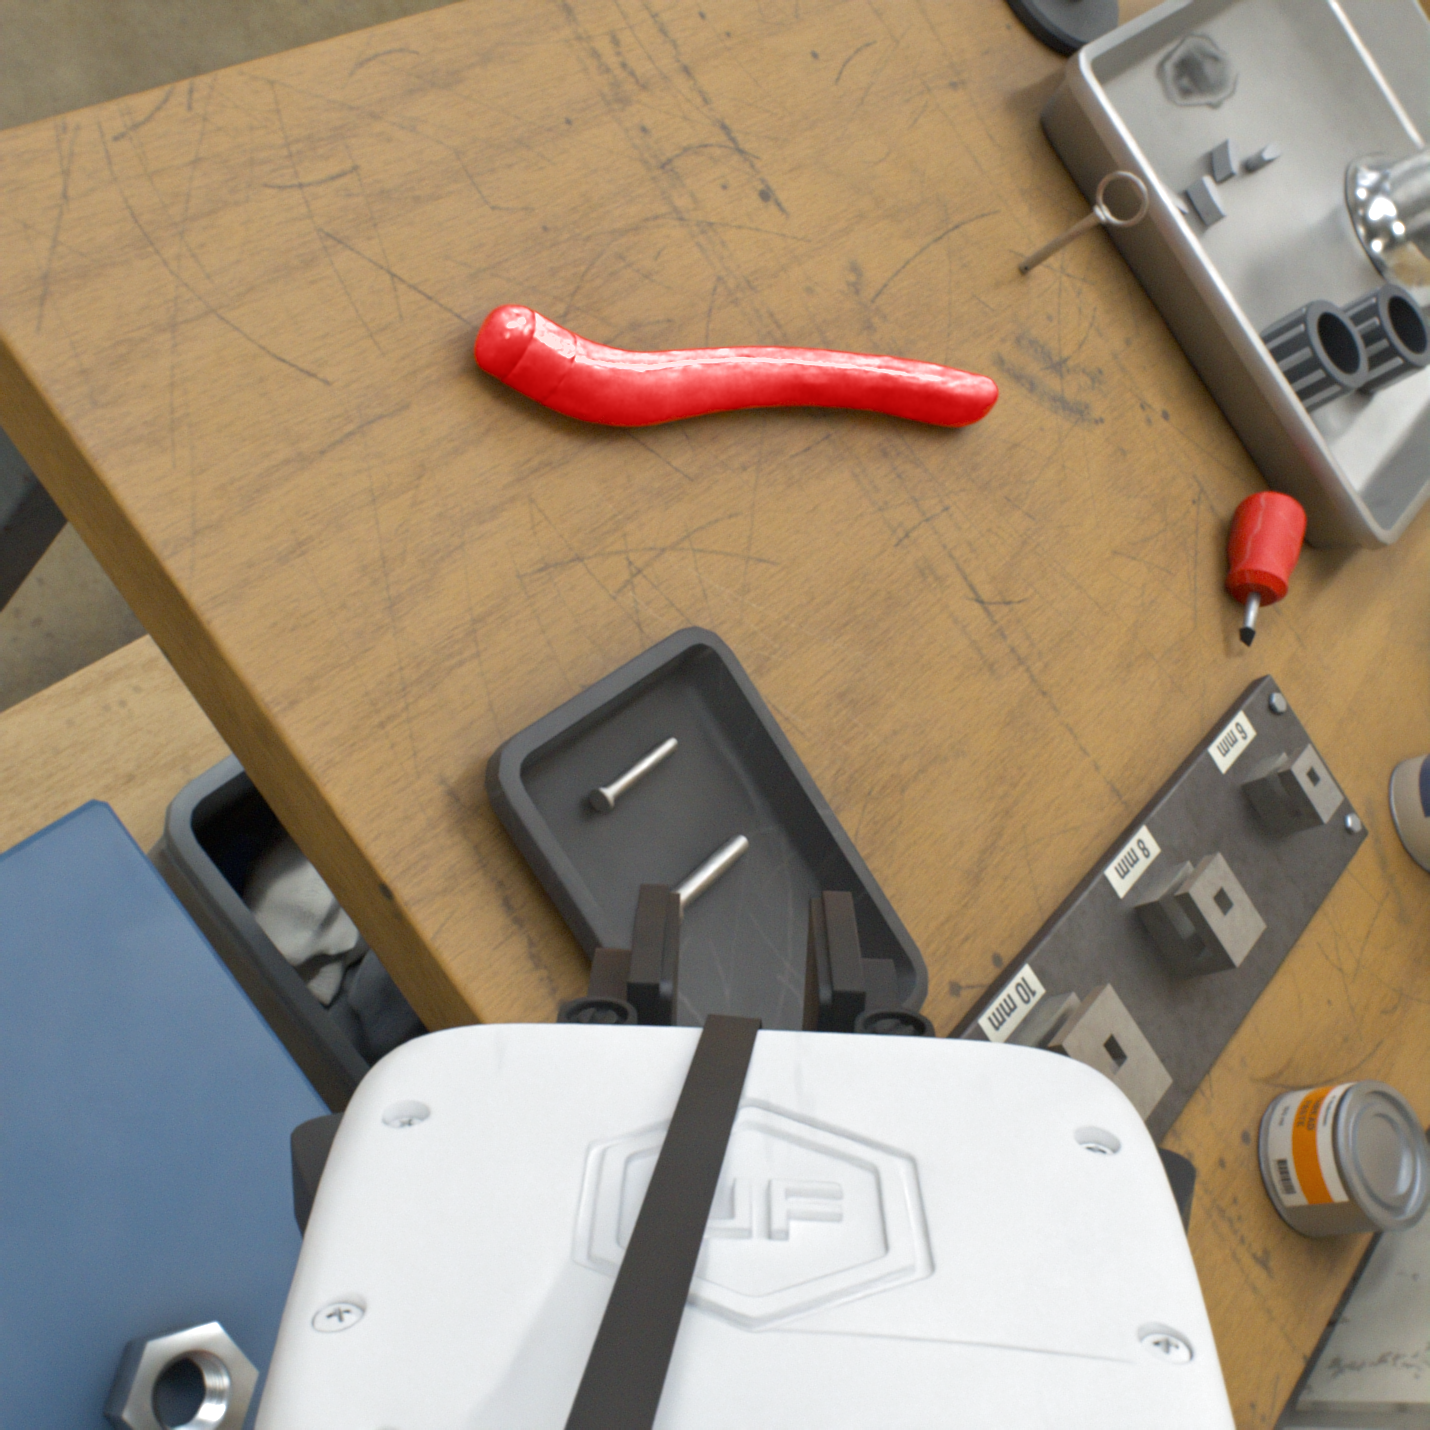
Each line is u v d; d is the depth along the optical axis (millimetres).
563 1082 204
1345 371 951
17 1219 418
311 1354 161
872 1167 190
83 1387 415
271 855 1107
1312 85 1097
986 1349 162
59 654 1416
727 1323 162
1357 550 960
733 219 729
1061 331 851
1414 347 1009
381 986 1125
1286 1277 739
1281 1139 744
